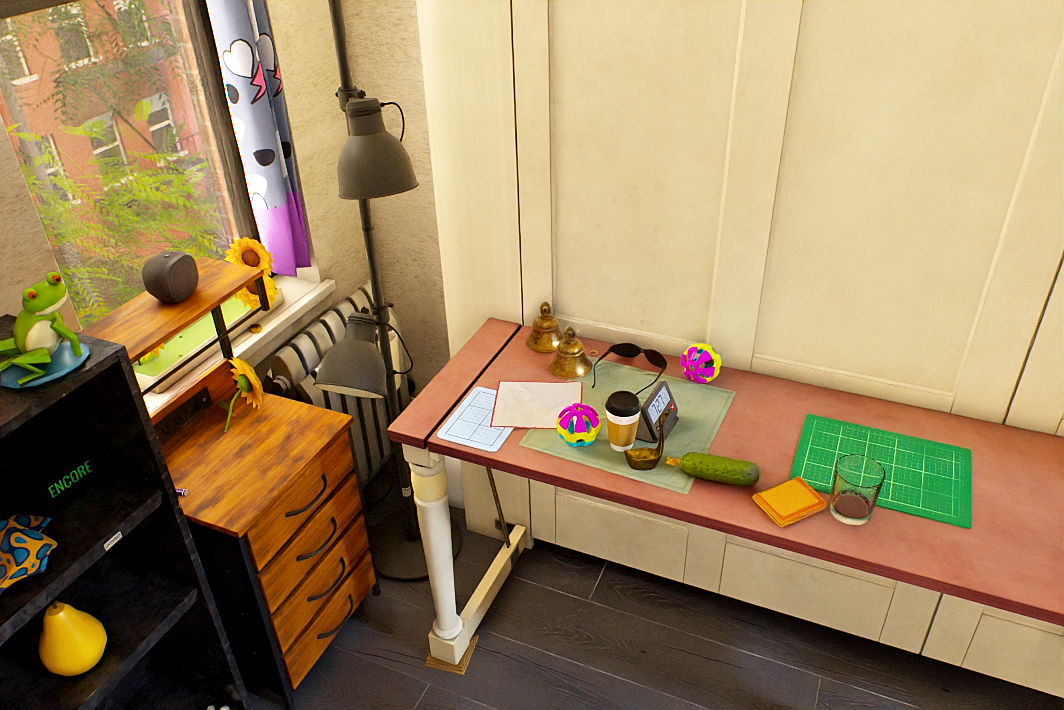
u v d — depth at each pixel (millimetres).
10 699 1475
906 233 1520
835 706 1963
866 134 1460
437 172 1855
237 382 2037
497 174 1795
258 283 1818
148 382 1943
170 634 1852
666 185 1660
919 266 1541
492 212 1851
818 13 1392
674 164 1630
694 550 2138
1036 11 1271
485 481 2325
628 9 1513
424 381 2825
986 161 1406
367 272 2611
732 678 2031
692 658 2081
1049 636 1839
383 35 2208
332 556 1998
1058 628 1827
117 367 1387
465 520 2501
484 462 1591
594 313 1890
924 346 1617
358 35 2238
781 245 1628
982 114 1372
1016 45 1304
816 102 1466
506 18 1607
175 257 1666
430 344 2724
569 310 1914
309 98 2190
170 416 1853
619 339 1891
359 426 2323
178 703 1926
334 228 2406
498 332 1949
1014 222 1431
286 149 2148
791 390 1732
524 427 1647
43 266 1581
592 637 2141
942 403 1656
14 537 1373
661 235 1721
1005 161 1394
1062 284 1451
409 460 1721
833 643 2108
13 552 1356
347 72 1676
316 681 2052
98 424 1507
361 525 2096
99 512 1485
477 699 2000
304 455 1835
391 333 2338
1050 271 1448
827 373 1724
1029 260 1453
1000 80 1337
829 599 2041
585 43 1577
